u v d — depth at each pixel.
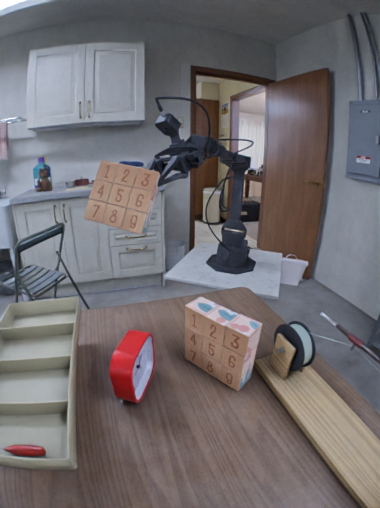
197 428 0.352
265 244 3.025
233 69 2.278
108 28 1.783
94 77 1.708
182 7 1.606
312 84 1.836
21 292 1.347
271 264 1.071
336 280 2.114
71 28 1.671
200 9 1.639
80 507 0.204
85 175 2.278
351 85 1.545
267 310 0.669
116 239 2.004
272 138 2.585
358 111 1.478
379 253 1.637
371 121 1.393
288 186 2.472
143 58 1.750
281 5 1.377
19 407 0.269
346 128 1.741
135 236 2.038
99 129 2.160
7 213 1.654
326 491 0.211
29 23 1.394
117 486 0.250
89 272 2.030
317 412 0.343
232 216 1.011
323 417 0.331
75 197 1.783
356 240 1.854
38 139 2.012
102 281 2.156
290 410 0.362
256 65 2.318
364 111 1.424
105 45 1.614
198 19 1.843
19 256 2.334
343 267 2.022
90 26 1.721
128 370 0.356
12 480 0.209
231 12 1.656
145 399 0.407
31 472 0.238
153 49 1.996
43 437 0.250
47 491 0.214
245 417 0.368
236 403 0.397
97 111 1.826
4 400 0.291
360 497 0.163
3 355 0.381
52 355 0.401
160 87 2.168
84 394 0.406
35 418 0.276
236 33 2.109
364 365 1.270
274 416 0.364
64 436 0.259
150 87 2.143
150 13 1.701
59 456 0.228
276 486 0.243
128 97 1.850
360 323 1.671
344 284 2.021
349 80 1.544
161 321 0.630
